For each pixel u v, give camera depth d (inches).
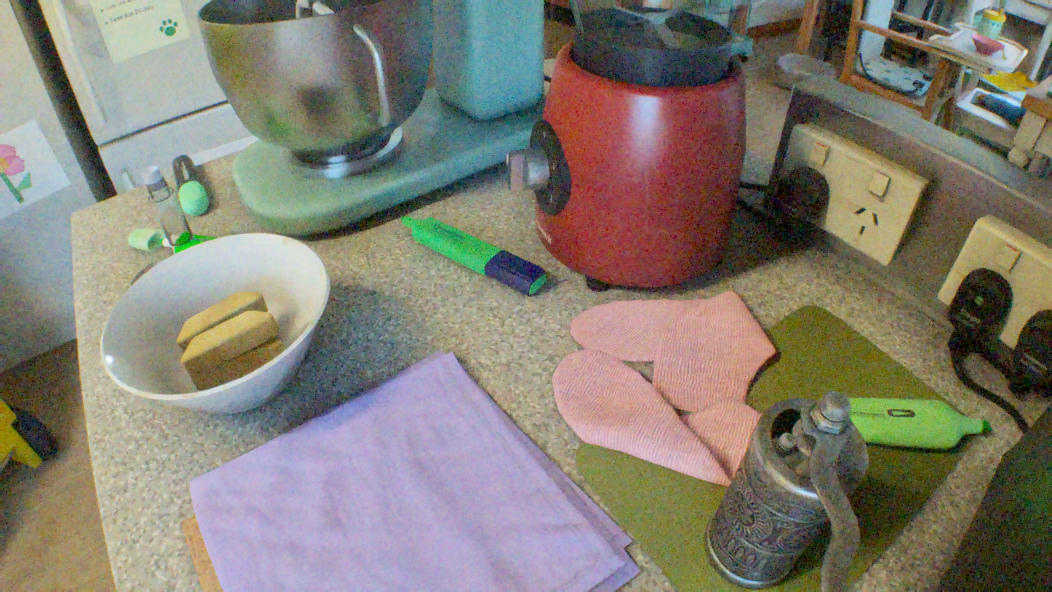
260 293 14.56
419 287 17.55
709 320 15.93
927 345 15.44
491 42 20.81
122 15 46.77
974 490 11.80
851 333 15.79
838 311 16.59
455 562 10.87
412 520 11.56
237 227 20.15
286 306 15.63
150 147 55.48
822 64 125.08
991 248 13.30
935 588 10.17
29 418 47.62
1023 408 13.50
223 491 11.91
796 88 17.49
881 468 12.42
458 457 12.87
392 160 20.83
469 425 13.53
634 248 15.91
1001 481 9.98
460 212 20.58
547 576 10.78
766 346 14.91
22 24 44.33
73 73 46.65
